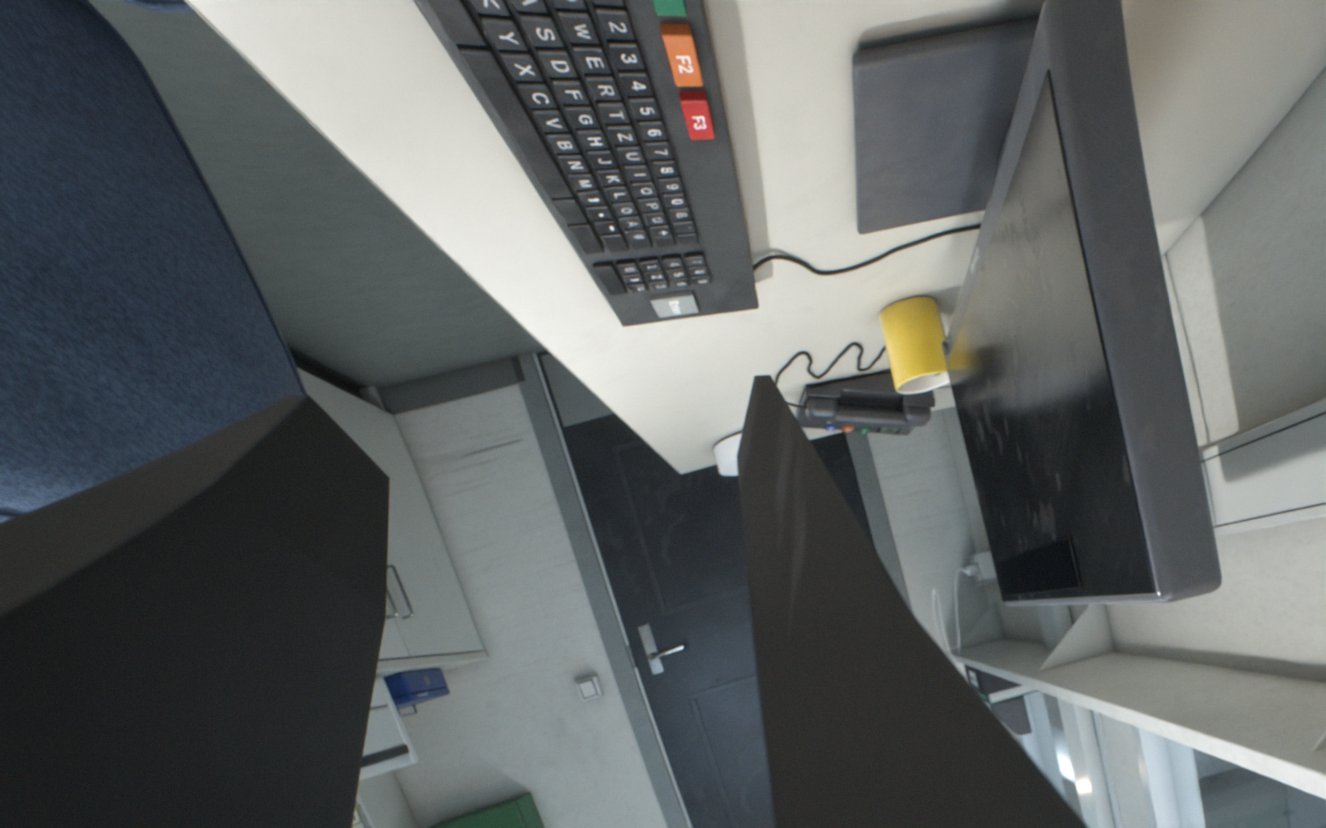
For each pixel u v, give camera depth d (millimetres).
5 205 508
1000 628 2566
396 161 441
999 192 468
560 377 2219
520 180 477
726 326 791
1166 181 702
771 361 941
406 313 1798
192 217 620
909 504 2542
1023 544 705
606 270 574
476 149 445
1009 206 454
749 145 502
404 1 359
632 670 2496
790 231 629
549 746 2508
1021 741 2798
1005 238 481
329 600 63
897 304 849
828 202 599
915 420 1153
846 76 462
